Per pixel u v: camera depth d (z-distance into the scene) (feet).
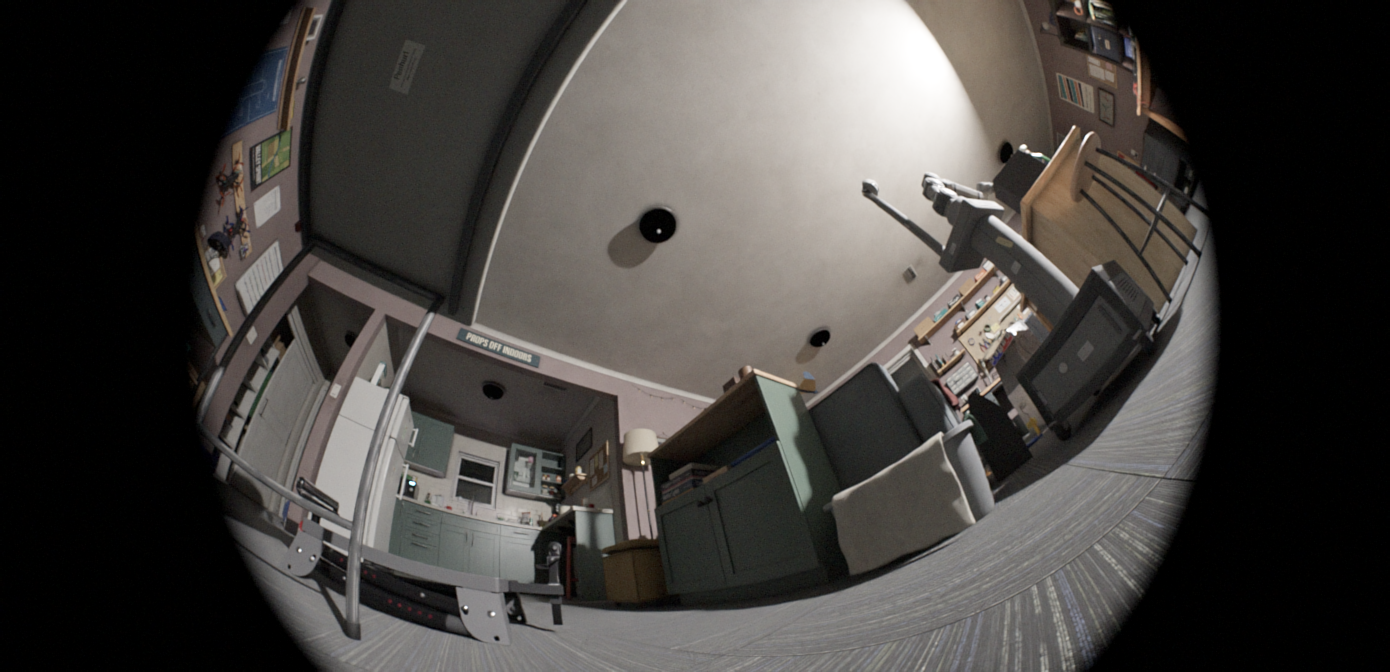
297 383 4.781
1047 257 3.086
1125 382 0.907
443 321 7.728
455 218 1.449
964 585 0.663
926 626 0.533
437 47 0.745
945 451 1.942
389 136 0.938
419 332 1.465
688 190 7.314
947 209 3.402
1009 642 0.188
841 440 4.004
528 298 8.431
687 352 11.566
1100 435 0.763
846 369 15.201
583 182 6.567
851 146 7.037
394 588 0.866
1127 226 1.246
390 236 1.333
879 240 9.565
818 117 6.383
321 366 6.621
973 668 0.193
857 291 11.157
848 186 7.929
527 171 5.981
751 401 4.779
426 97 0.907
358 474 3.487
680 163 6.779
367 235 1.244
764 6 4.287
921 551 1.772
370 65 0.587
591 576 6.555
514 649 0.970
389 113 0.850
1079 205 1.995
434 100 0.941
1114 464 0.392
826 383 15.723
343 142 0.777
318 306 5.646
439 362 9.230
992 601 0.409
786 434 3.721
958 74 5.289
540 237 7.244
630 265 8.498
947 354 11.326
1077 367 1.391
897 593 1.062
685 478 4.760
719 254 8.854
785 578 2.746
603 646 1.318
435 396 10.471
